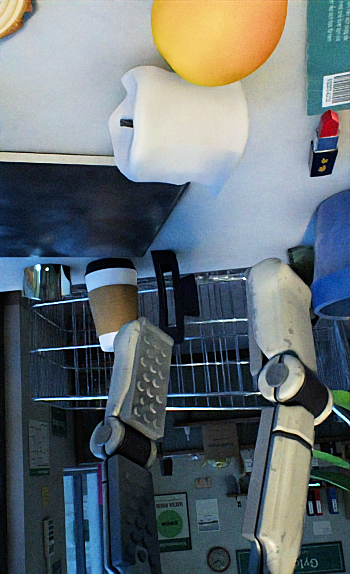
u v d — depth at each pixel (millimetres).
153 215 623
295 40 394
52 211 591
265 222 697
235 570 7370
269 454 139
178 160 390
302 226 720
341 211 622
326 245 626
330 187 620
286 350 154
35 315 1454
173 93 377
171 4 294
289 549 132
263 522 131
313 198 643
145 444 181
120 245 698
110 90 428
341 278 596
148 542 160
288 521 133
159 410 188
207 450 5499
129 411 178
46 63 394
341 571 7294
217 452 5488
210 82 316
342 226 615
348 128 508
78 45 380
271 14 294
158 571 158
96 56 392
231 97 391
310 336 165
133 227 649
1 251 683
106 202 582
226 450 5487
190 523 7533
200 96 385
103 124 470
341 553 7351
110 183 544
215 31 289
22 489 3148
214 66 302
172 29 297
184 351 5847
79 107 445
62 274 777
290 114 479
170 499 7608
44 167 505
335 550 7363
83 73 407
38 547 3309
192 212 651
